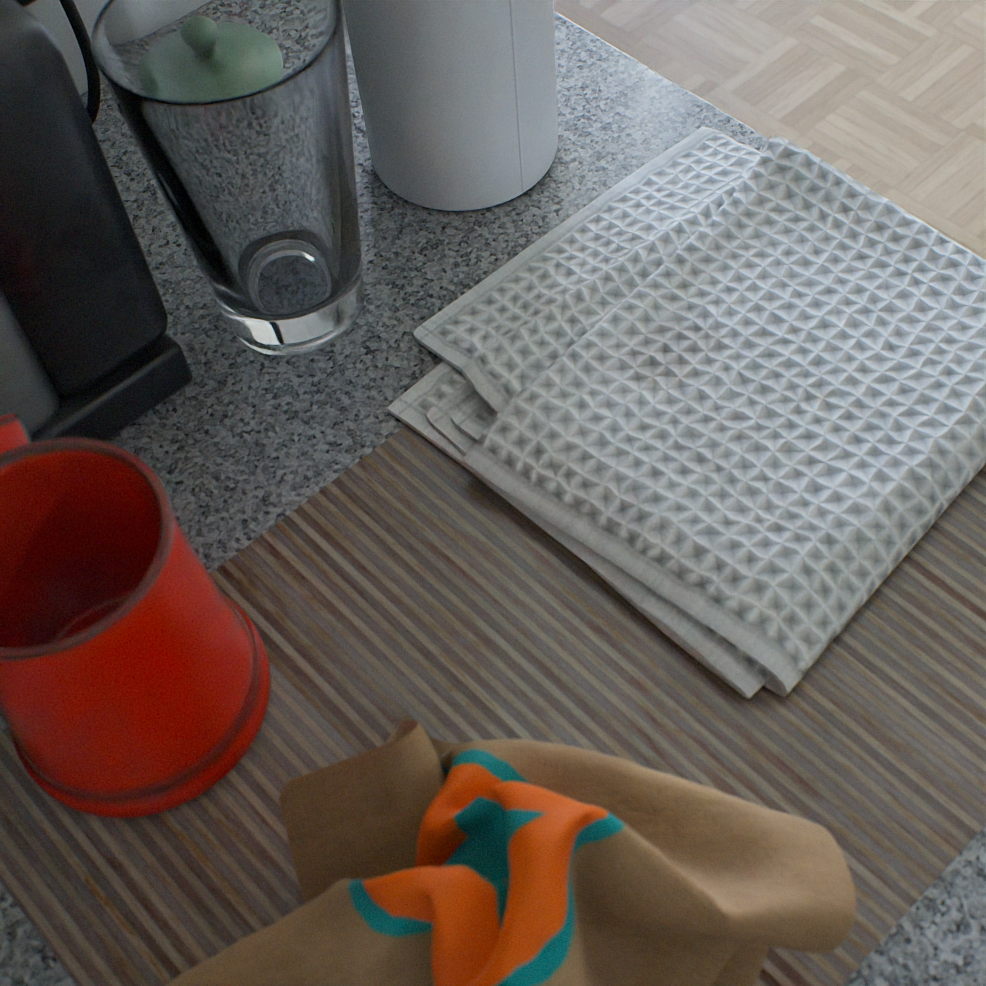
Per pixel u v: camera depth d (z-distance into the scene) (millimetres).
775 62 2030
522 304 579
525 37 557
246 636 476
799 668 470
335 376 572
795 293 552
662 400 525
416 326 585
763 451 508
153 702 422
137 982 433
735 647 474
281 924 382
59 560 468
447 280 599
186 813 465
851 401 519
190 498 541
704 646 478
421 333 578
